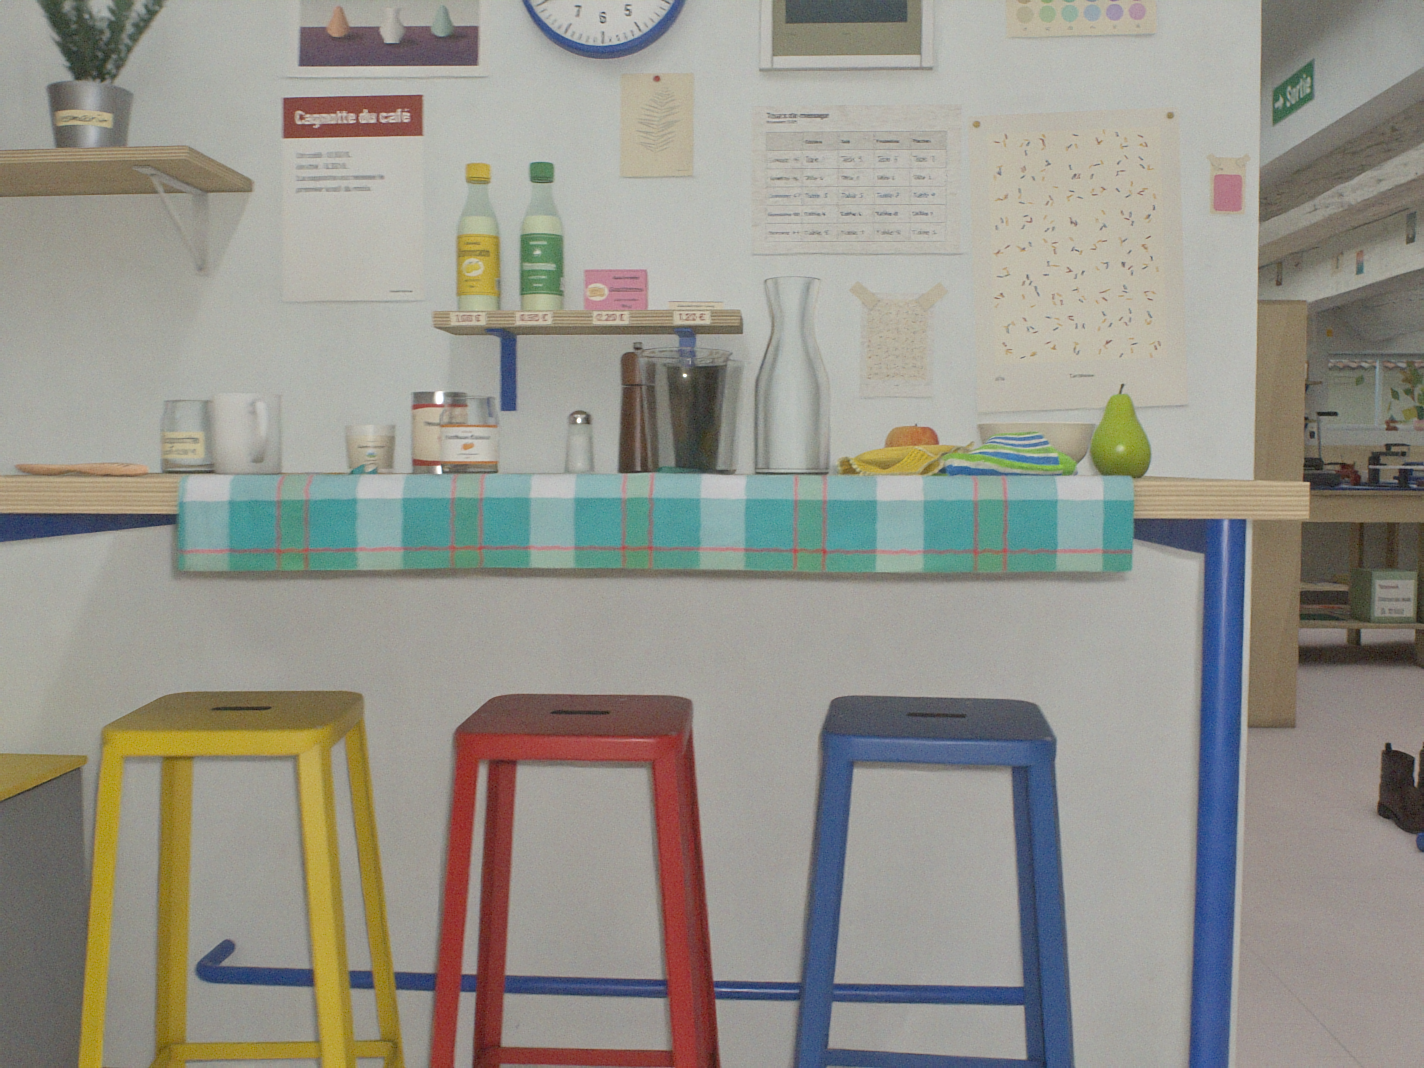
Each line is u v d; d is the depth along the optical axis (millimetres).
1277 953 2727
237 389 1952
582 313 1793
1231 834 1314
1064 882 1925
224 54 1926
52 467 1519
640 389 1791
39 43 1940
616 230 1909
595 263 1913
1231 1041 1924
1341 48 3923
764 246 1896
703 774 1945
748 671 1933
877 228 1886
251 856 1989
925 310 1890
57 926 1890
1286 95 4357
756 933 1953
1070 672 1908
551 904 1968
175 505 1311
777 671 1931
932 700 1659
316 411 1947
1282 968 2645
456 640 1954
